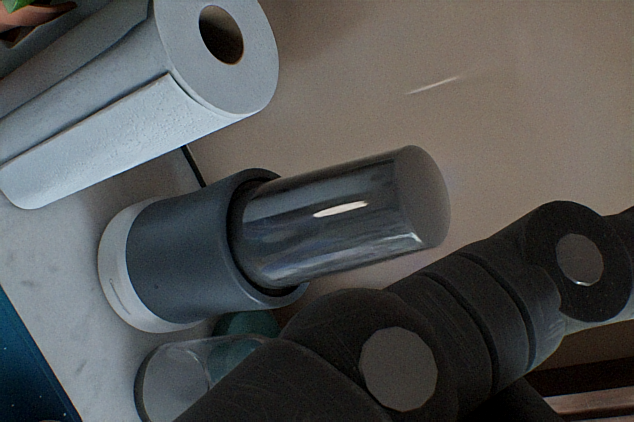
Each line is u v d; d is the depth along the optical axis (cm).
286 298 57.0
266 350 9.8
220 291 54.7
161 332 65.5
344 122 63.1
